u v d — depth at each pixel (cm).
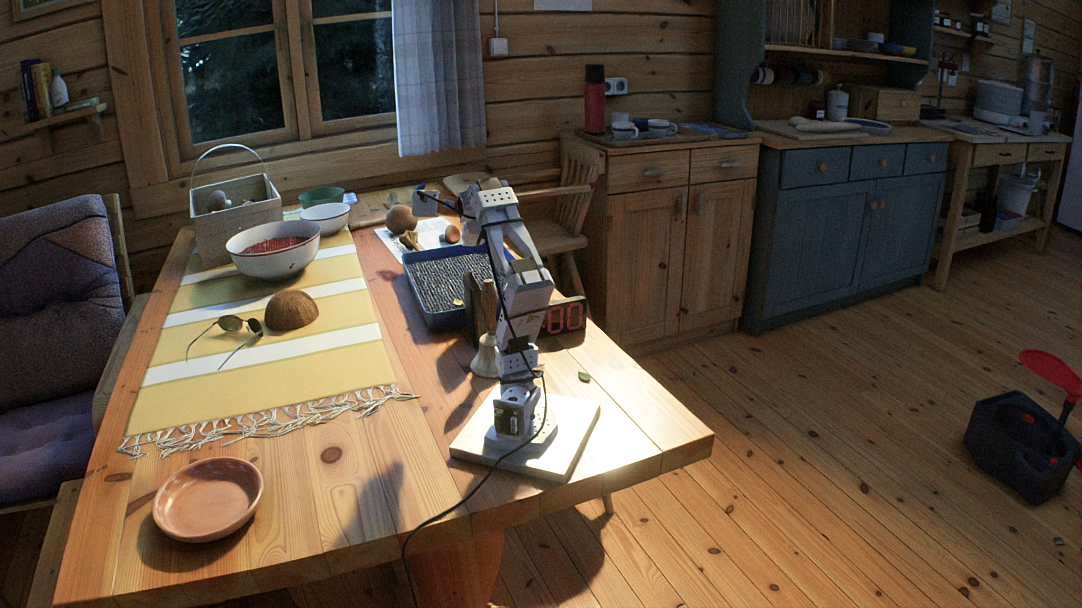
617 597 141.9
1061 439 153.9
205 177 183.9
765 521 162.0
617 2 219.1
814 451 188.0
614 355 106.4
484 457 80.3
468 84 197.3
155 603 59.5
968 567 135.9
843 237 254.5
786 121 253.4
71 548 62.1
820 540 153.3
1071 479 158.2
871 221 258.1
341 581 105.1
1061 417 147.1
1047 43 356.1
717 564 149.4
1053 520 144.1
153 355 107.8
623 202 210.1
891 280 283.5
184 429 87.0
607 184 205.3
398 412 92.2
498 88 215.8
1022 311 271.9
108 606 56.8
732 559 150.5
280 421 89.8
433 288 128.5
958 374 222.8
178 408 91.8
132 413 90.0
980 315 269.4
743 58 228.2
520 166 232.1
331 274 142.0
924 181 265.3
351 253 154.2
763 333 260.8
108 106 161.6
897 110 265.0
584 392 96.4
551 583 146.7
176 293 135.0
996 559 136.2
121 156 169.9
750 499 170.6
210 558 64.0
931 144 257.4
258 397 95.3
